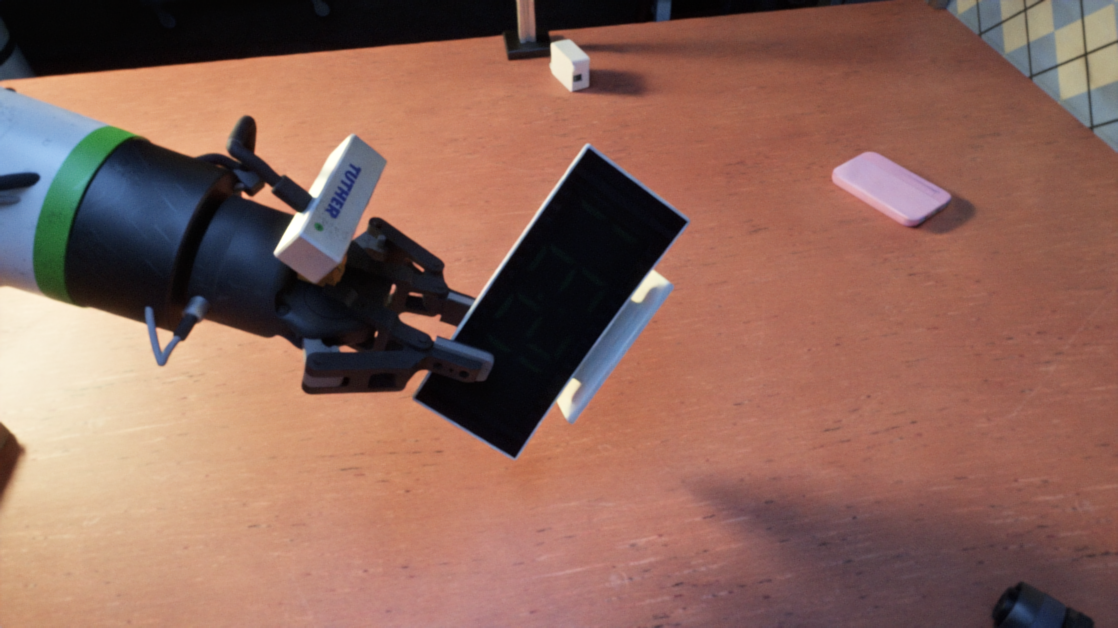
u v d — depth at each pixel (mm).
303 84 898
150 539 486
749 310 619
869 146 780
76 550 482
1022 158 760
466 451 528
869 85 867
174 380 580
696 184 741
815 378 567
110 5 2949
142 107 868
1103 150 766
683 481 508
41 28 2941
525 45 930
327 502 502
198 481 516
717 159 770
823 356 582
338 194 370
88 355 600
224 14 3110
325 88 890
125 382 579
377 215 718
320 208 357
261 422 550
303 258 352
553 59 886
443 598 455
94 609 455
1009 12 888
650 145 791
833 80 877
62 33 2961
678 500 498
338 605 453
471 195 737
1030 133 791
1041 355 578
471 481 511
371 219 468
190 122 843
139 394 571
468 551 476
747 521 486
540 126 821
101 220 362
